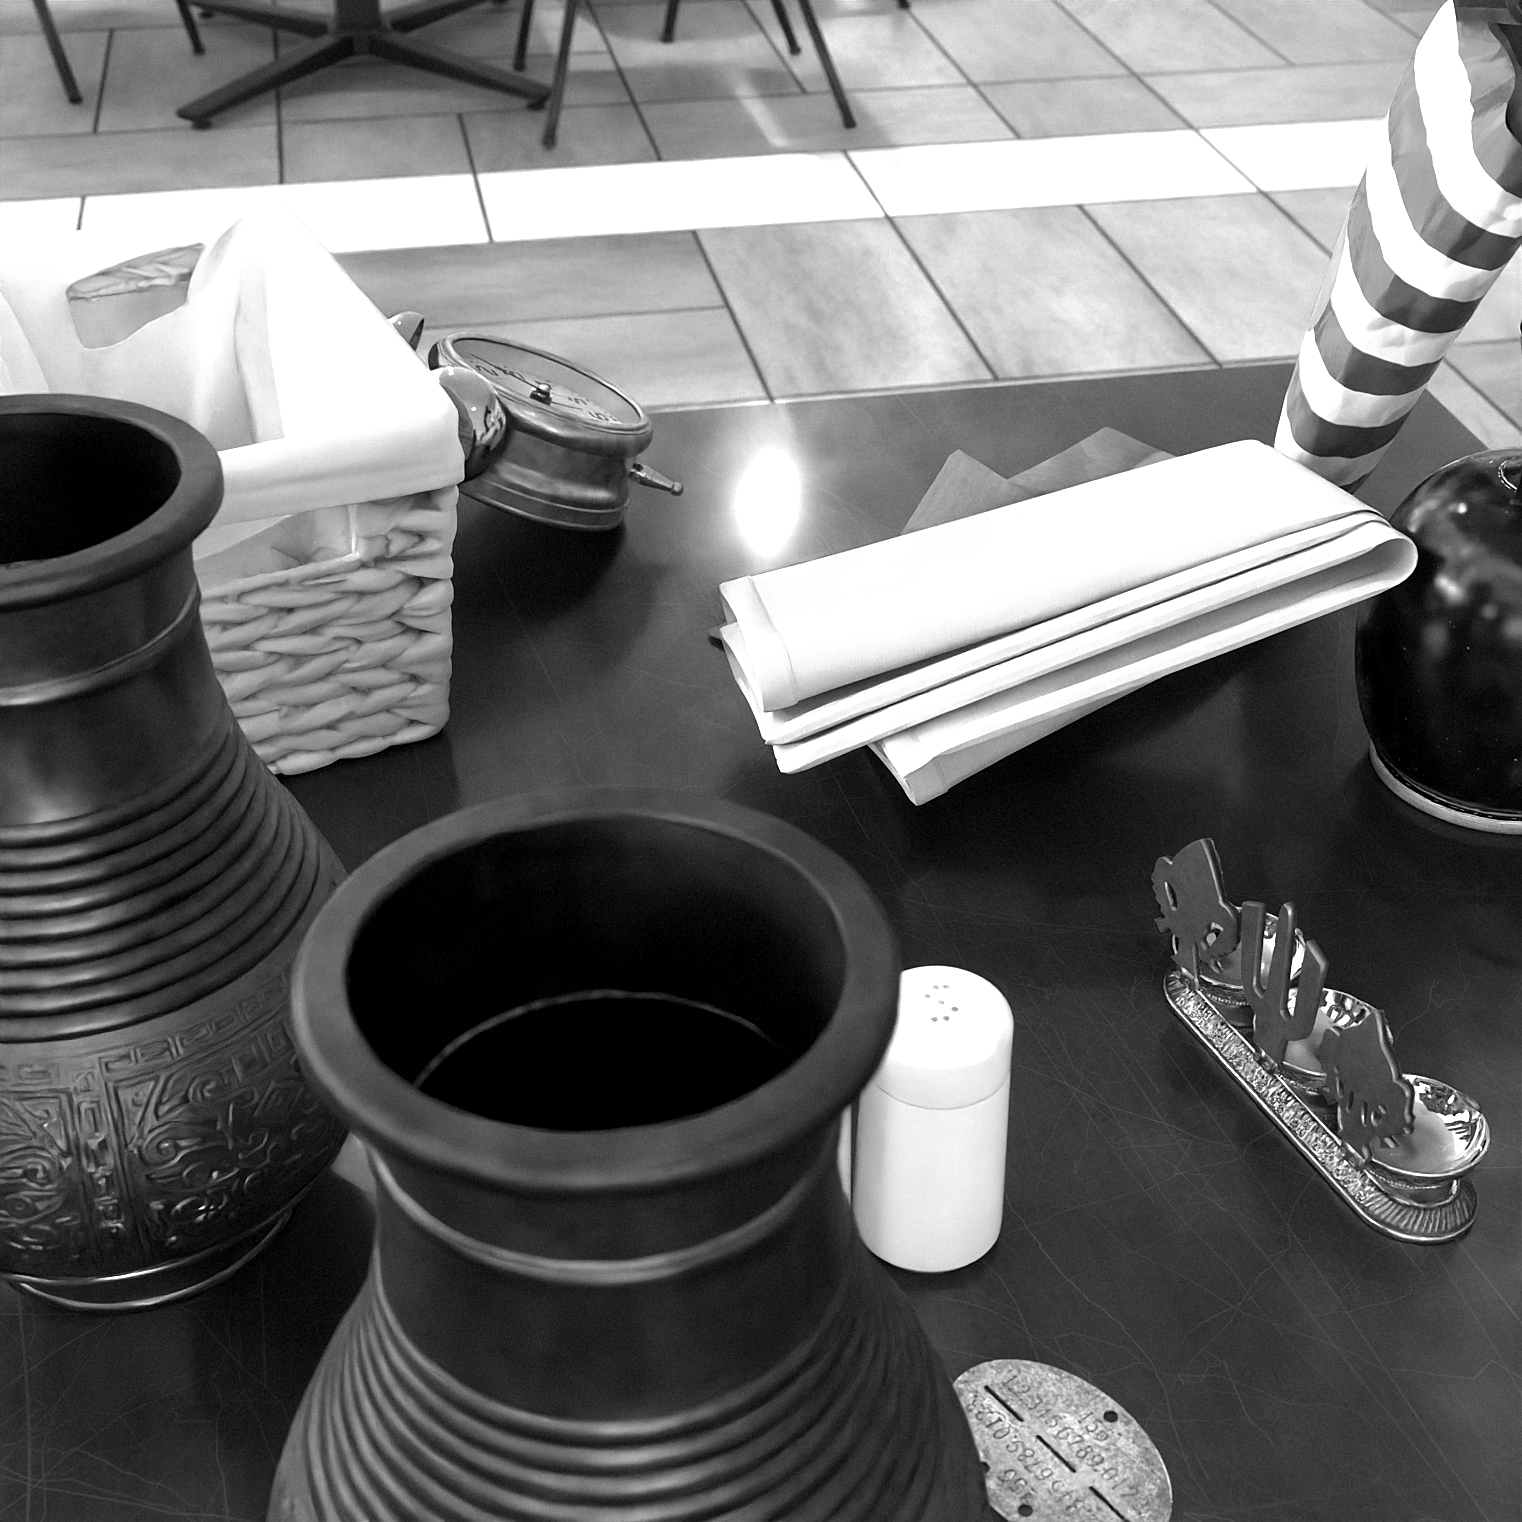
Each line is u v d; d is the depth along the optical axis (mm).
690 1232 365
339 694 836
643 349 2991
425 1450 401
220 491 533
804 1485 403
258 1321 622
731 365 2949
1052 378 2920
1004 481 879
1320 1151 672
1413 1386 605
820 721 783
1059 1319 624
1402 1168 654
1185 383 1143
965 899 784
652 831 420
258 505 765
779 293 3154
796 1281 391
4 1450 585
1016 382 2909
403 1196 378
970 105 3857
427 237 3327
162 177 3537
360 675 833
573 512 963
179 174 3549
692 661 915
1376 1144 662
